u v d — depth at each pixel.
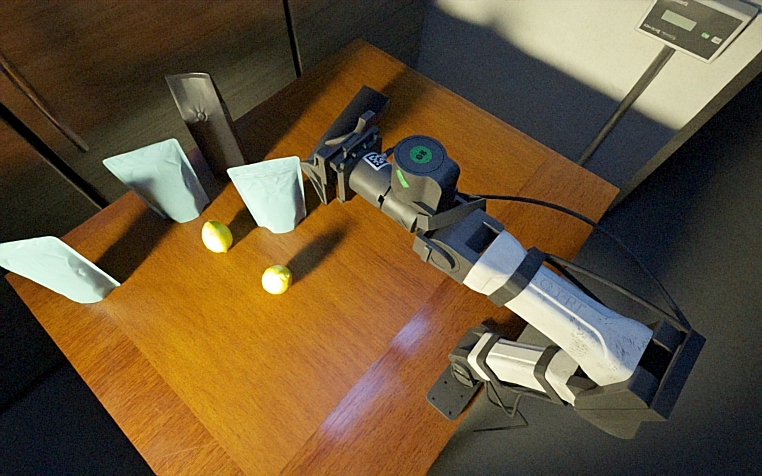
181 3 0.902
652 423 1.434
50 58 0.779
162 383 0.740
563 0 1.318
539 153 1.047
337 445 0.699
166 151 0.756
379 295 0.837
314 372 0.756
